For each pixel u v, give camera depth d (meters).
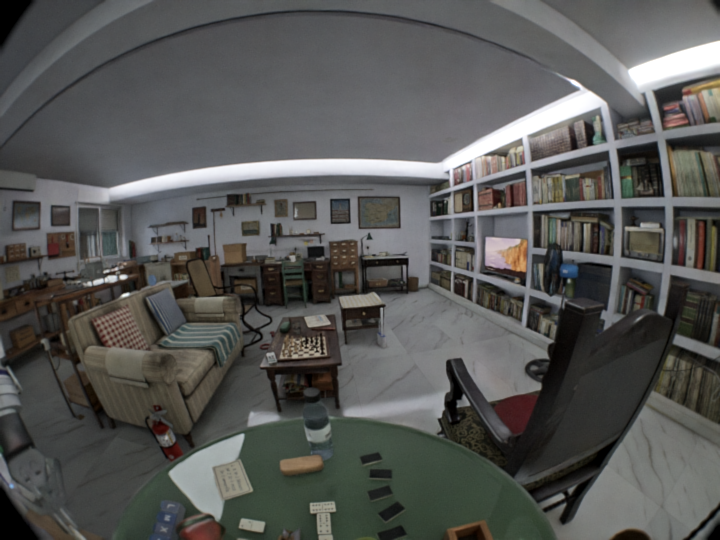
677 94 0.579
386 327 3.198
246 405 1.560
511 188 2.713
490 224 3.515
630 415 0.416
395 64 1.389
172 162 2.716
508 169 2.653
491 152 3.011
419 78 1.559
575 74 0.901
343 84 1.643
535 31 0.685
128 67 0.754
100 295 2.928
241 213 4.487
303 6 0.660
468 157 3.486
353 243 4.586
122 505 0.422
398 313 3.748
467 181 3.649
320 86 1.645
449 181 4.218
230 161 3.237
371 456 0.468
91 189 2.585
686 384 0.647
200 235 4.364
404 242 5.187
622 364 0.348
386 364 2.252
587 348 0.317
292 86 1.593
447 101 1.897
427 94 1.800
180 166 2.967
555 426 0.361
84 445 0.611
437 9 0.692
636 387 0.381
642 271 1.326
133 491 0.546
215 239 4.442
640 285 1.238
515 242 2.807
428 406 1.602
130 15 0.332
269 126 2.284
